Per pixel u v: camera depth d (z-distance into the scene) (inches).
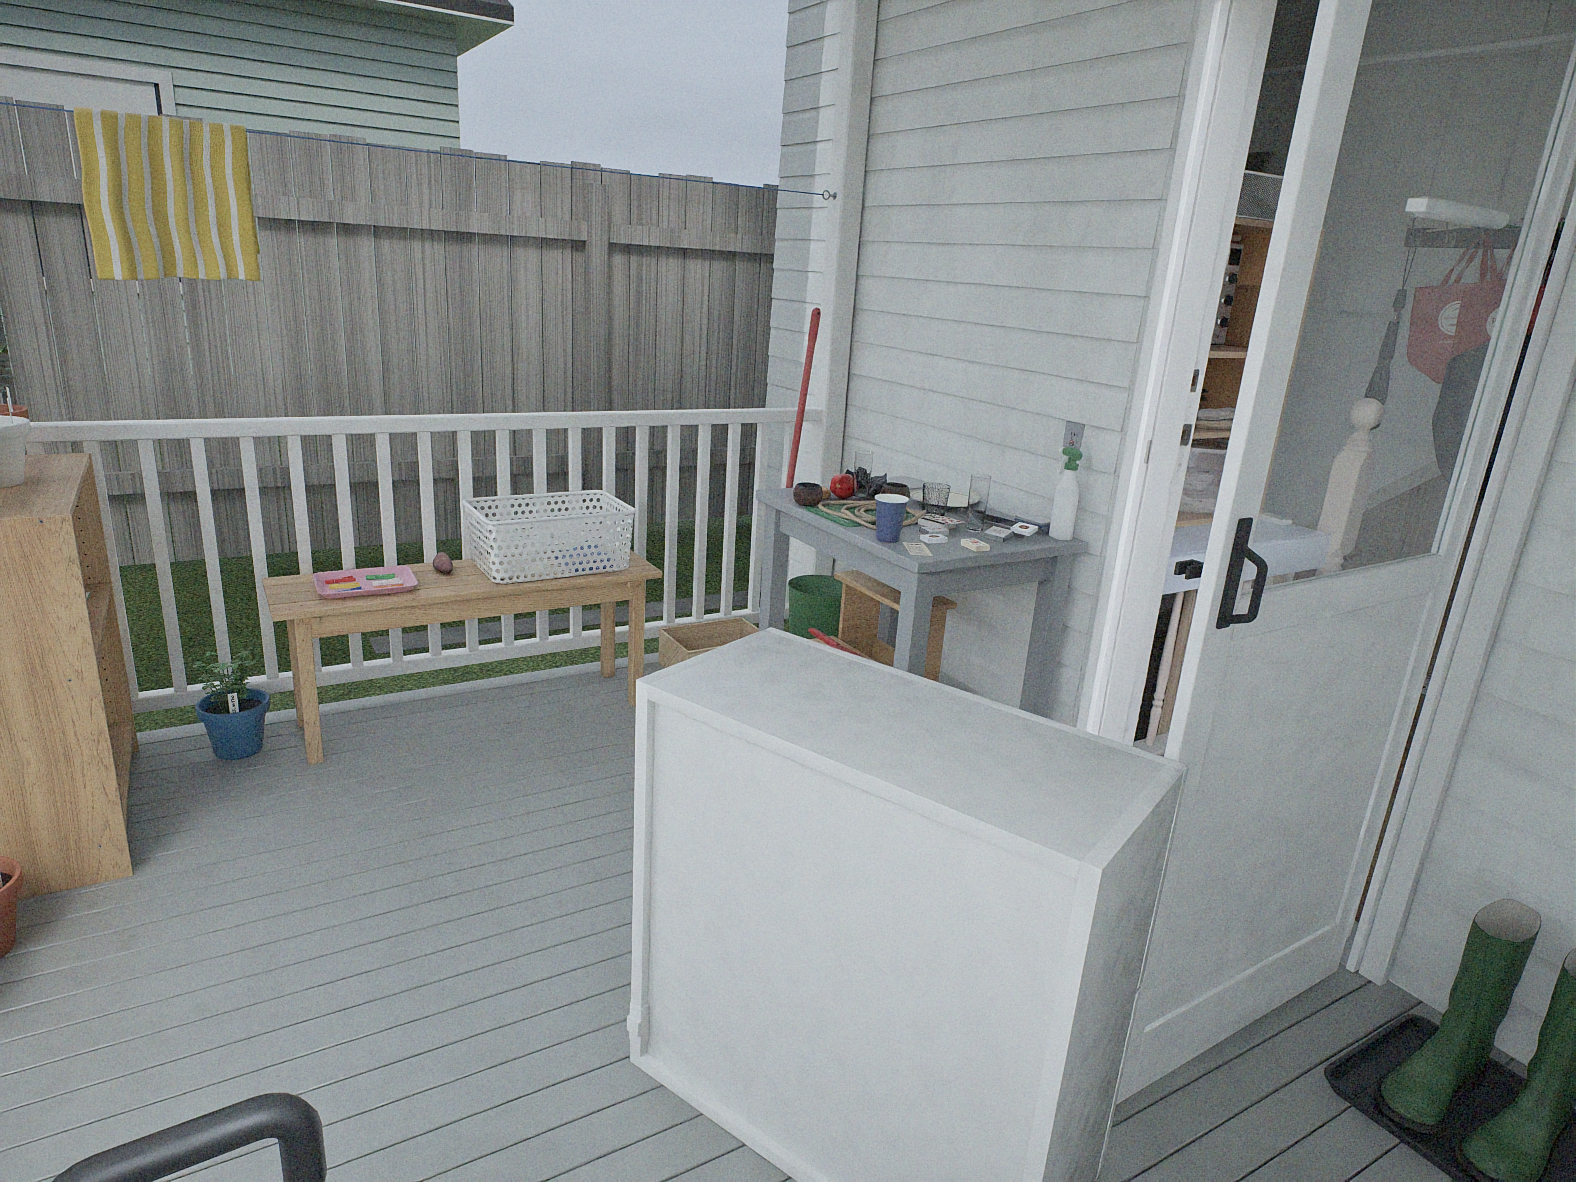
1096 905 45.43
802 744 54.44
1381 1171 65.94
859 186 133.95
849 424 144.28
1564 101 62.40
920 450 130.81
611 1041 72.49
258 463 166.21
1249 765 65.50
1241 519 55.24
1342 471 126.39
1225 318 132.37
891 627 134.70
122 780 94.72
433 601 108.23
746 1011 62.83
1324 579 63.30
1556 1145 67.27
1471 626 74.56
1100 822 48.56
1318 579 63.21
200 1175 60.16
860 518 107.82
